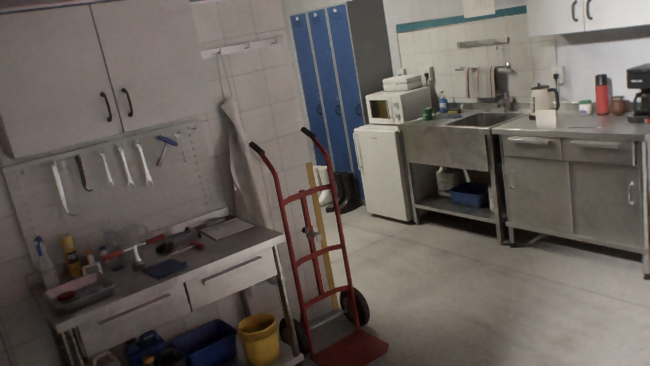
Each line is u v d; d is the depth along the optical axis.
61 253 2.771
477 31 4.631
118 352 3.015
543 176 3.867
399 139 4.915
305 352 3.226
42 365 2.808
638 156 3.338
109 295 2.424
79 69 2.473
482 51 4.648
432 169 5.168
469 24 4.674
